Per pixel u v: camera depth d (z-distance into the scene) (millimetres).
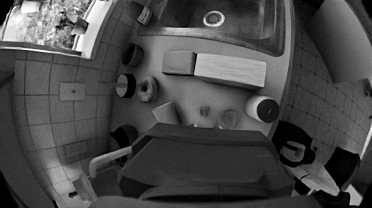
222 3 429
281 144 770
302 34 716
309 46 696
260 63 162
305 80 769
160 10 353
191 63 279
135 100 404
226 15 429
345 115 448
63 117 258
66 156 270
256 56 241
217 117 279
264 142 64
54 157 209
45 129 181
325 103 644
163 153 55
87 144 381
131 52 404
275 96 226
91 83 351
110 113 483
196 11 487
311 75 727
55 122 225
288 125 748
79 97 311
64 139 265
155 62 362
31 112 121
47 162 169
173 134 74
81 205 294
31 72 103
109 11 278
